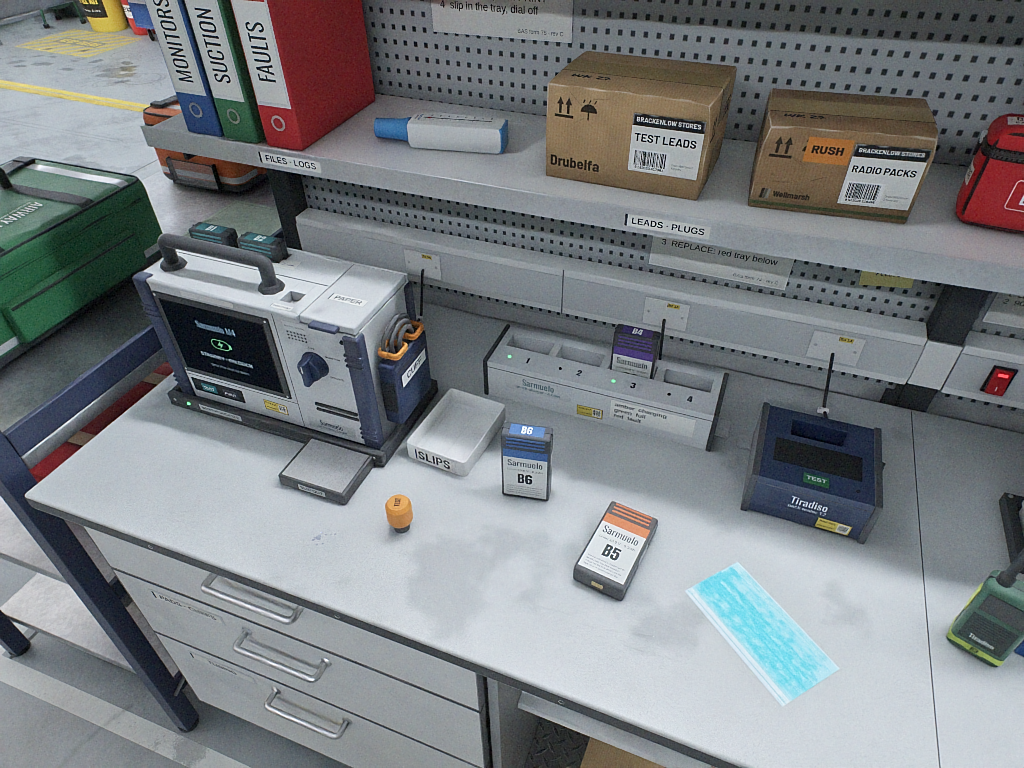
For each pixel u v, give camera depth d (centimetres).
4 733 168.7
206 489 108.0
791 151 84.5
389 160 103.0
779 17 95.7
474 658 86.6
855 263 82.8
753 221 87.4
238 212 172.4
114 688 176.2
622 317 129.9
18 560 144.2
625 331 112.5
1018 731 80.0
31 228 127.0
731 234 86.2
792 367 129.0
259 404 116.6
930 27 90.6
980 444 113.9
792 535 100.3
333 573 96.1
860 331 114.4
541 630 89.3
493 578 95.2
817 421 106.9
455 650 87.4
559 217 93.6
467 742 114.0
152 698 174.1
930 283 110.4
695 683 84.0
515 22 108.7
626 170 92.9
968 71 92.0
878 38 93.2
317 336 99.9
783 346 121.2
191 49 101.4
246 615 115.4
